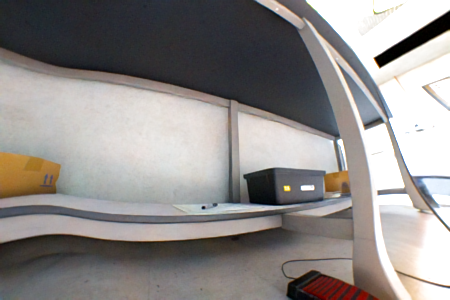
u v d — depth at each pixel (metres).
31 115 0.492
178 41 0.527
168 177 0.735
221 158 0.896
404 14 1.451
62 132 0.548
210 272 0.375
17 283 0.240
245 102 0.956
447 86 1.859
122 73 0.666
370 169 0.230
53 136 0.521
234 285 0.306
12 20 0.384
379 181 2.516
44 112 0.518
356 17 1.441
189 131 0.856
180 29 0.474
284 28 0.456
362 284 0.187
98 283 0.232
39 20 0.372
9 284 0.242
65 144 0.546
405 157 1.011
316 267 0.341
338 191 0.886
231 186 0.771
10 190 0.257
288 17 0.373
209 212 0.374
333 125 1.222
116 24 0.402
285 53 0.572
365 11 0.529
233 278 0.341
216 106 0.991
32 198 0.245
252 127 1.079
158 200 0.684
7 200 0.229
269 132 1.144
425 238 0.418
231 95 0.887
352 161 0.263
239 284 0.310
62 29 0.386
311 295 0.190
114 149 0.656
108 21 0.383
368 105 0.849
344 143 0.284
